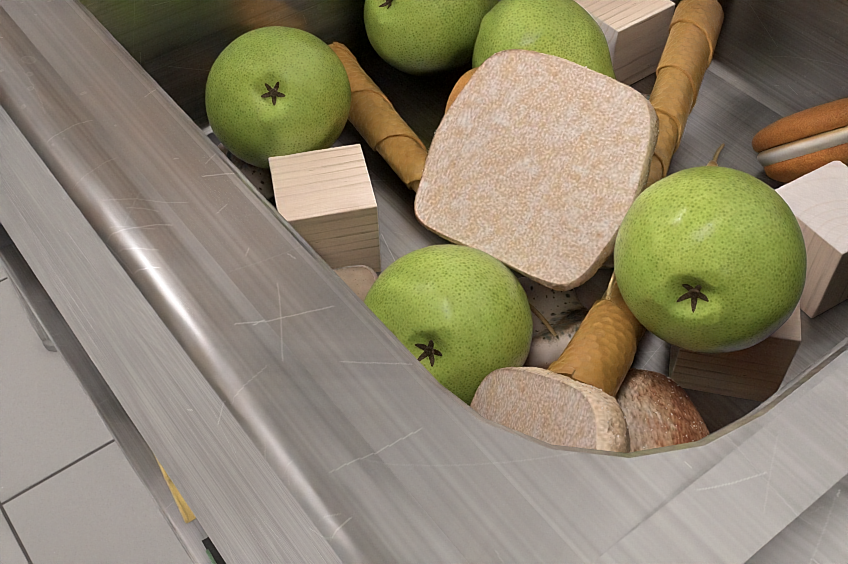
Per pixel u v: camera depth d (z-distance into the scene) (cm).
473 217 45.7
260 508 23.2
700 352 40.4
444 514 18.4
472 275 41.6
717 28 56.7
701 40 54.9
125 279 23.5
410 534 18.0
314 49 50.5
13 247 108.3
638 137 43.1
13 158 30.8
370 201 48.7
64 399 118.8
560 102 44.8
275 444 19.3
